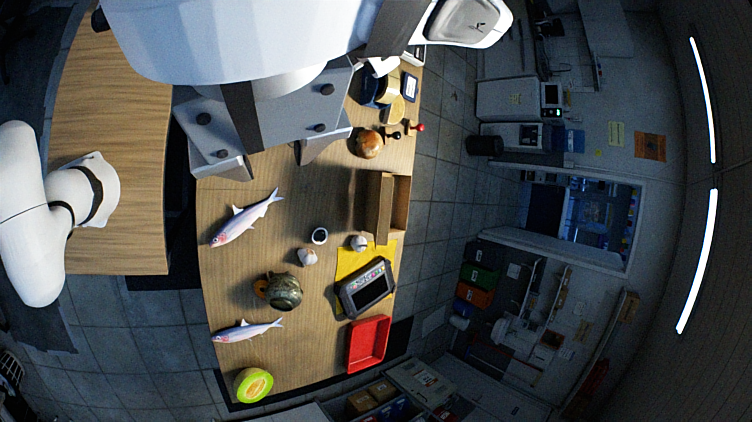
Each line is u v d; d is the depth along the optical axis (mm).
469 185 2898
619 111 1634
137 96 342
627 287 1610
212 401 1314
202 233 527
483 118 2715
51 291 94
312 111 101
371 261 905
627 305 1450
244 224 571
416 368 2600
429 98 2197
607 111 1759
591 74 1815
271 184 628
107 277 819
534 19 1884
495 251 2748
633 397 871
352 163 777
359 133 746
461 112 2560
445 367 3182
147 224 421
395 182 903
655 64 1074
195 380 1228
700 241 675
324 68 80
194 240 1199
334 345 870
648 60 1136
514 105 2280
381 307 991
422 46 813
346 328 892
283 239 678
